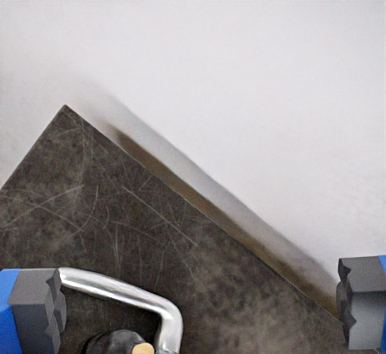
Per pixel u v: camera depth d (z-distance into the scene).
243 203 0.722
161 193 0.652
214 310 0.648
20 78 0.727
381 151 0.554
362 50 0.476
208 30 0.533
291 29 0.492
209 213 0.775
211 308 0.647
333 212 0.658
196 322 0.634
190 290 0.640
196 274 0.648
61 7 0.594
